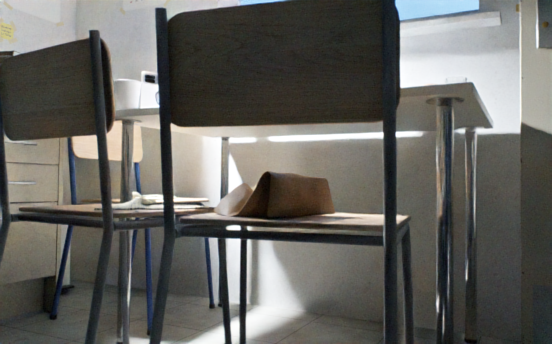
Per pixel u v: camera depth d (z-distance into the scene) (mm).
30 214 1220
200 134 2032
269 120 801
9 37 2364
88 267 2602
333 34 758
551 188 1351
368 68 746
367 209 1930
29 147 1845
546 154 1360
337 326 1823
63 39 2641
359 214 1045
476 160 1668
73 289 2401
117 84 1573
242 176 2194
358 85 753
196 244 2293
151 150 2436
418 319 1827
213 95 827
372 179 1926
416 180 1849
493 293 1716
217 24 814
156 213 1070
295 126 1719
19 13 2413
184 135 2348
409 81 1874
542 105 1369
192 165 2320
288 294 2071
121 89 1568
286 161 2098
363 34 744
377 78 743
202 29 823
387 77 714
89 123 1005
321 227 796
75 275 2643
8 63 1148
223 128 1807
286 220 834
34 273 1861
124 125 1597
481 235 1740
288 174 917
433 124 1618
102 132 954
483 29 1762
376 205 1915
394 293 718
